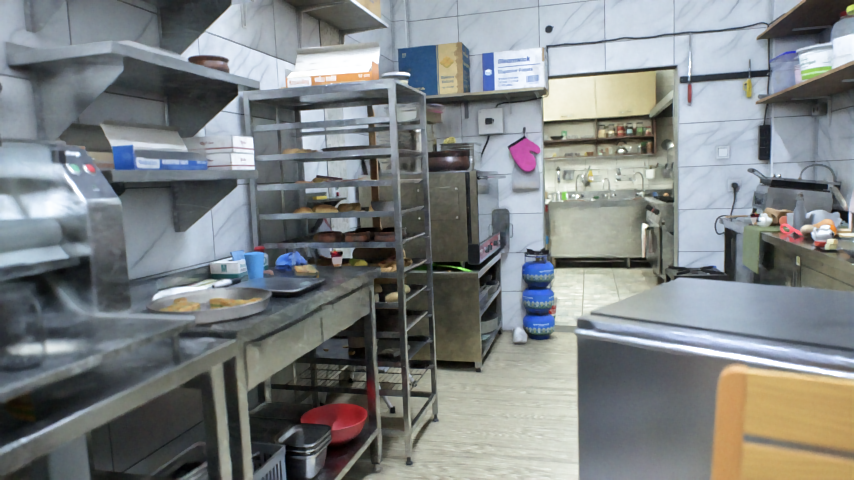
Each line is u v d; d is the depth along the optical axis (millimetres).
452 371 3687
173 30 2049
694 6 3998
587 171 7797
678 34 4043
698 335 1142
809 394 774
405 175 3664
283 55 2899
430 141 4058
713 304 1390
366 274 2244
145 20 1992
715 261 4139
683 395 1169
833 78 2868
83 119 1742
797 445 1036
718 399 826
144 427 1966
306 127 2481
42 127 1601
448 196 3602
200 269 2200
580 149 7892
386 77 2723
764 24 3899
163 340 1392
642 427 1237
